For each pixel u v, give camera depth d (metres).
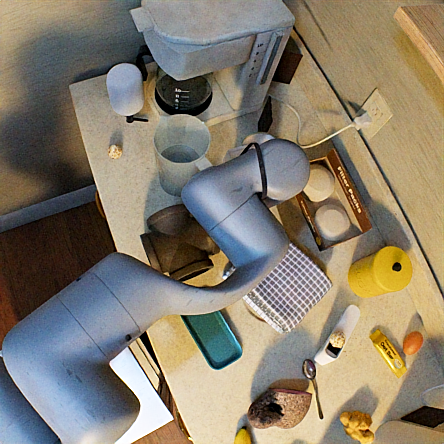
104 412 0.284
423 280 0.777
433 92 0.640
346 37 0.814
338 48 0.857
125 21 0.873
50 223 1.678
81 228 1.691
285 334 0.774
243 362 0.742
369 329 0.799
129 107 0.794
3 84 0.875
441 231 0.732
